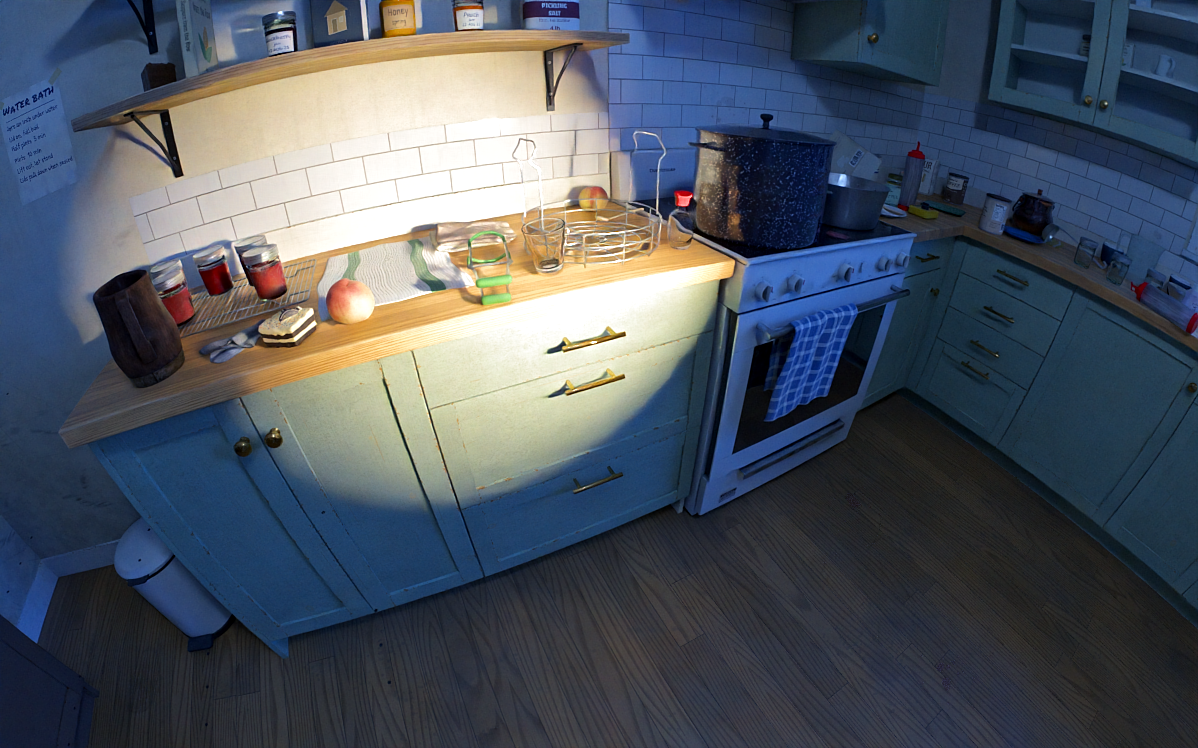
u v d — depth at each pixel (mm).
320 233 1057
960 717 821
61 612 866
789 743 859
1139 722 599
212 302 801
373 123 1001
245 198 924
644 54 1212
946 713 841
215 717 791
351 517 885
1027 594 1078
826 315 1085
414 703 945
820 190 957
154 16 591
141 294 521
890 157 1948
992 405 1527
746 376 1141
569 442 1072
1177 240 975
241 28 723
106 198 722
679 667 1055
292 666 972
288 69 714
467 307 769
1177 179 909
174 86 570
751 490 1576
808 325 1051
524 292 817
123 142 691
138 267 844
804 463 1678
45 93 508
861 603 1166
